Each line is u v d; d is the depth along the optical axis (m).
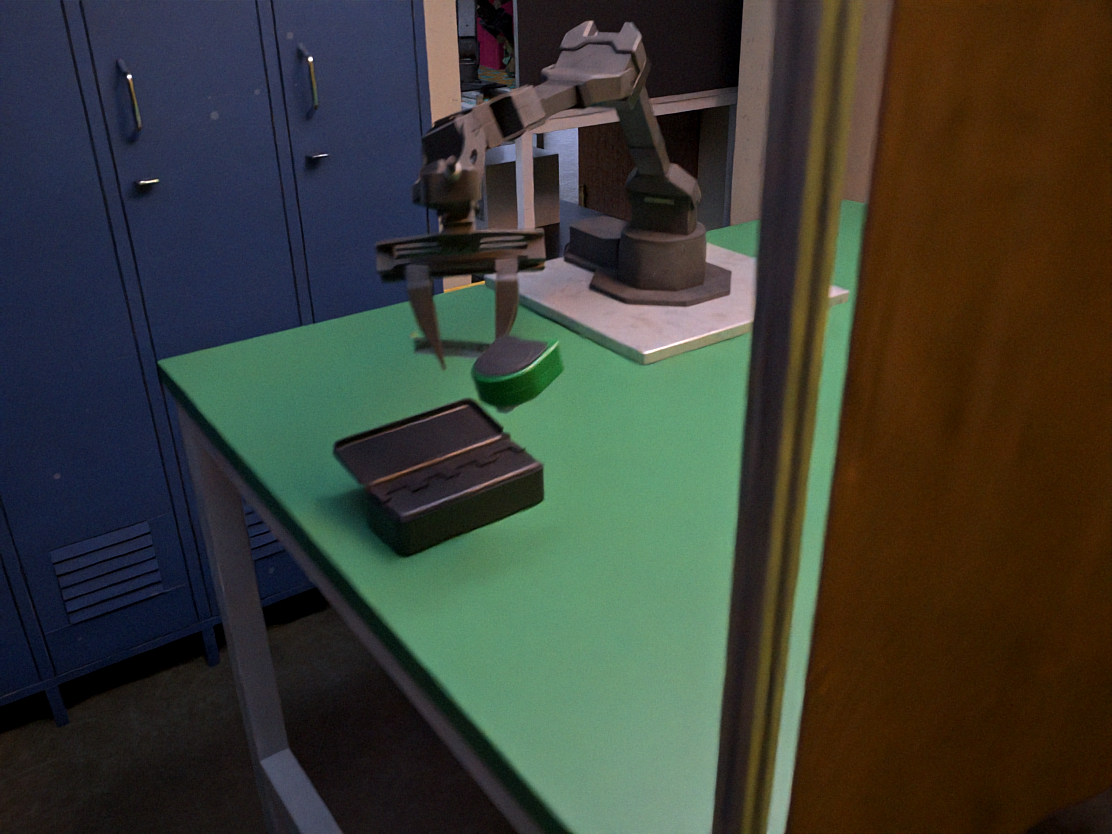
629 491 0.979
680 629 0.789
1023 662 0.525
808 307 0.350
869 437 0.360
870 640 0.432
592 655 0.763
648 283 1.420
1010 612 0.502
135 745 1.897
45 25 1.497
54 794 1.791
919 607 0.448
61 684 2.053
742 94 3.161
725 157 4.020
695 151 4.129
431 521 0.884
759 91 3.099
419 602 0.825
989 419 0.421
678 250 1.396
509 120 0.946
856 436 0.349
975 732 0.536
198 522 1.953
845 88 0.315
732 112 3.597
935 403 0.392
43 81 1.523
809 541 0.896
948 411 0.399
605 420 1.118
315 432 1.103
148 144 1.645
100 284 1.682
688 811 0.627
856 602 0.404
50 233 1.608
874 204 0.305
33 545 1.778
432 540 0.893
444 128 0.904
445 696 0.734
